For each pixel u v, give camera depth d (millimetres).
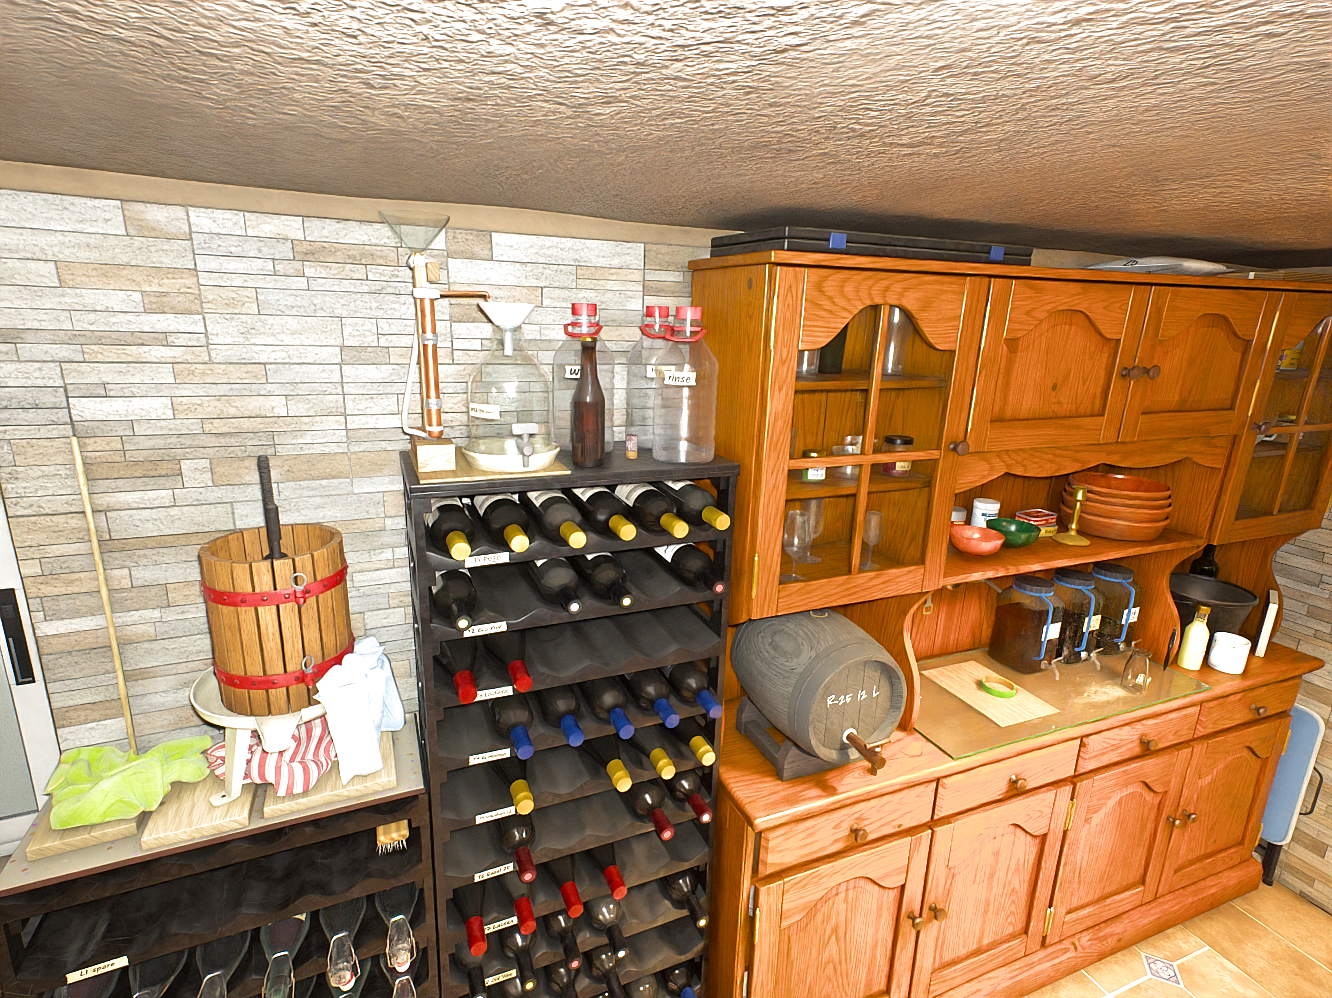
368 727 1166
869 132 729
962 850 1719
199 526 1256
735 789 1473
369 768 1177
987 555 1743
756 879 1488
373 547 1385
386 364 1310
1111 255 1982
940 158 822
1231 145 787
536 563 1311
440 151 876
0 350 1093
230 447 1243
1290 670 2090
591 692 1358
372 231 1243
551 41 494
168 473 1218
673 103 643
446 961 1344
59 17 496
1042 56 511
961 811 1690
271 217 1181
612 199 1192
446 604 1170
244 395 1233
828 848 1522
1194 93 577
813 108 654
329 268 1232
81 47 554
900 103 632
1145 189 1049
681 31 474
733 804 1475
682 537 1307
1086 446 1659
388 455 1352
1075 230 1446
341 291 1250
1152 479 2056
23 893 1042
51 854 1076
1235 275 1829
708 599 1368
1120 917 2119
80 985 1194
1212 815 2184
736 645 1653
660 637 1416
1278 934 2215
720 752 1563
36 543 1170
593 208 1291
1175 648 2044
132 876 1082
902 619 1675
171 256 1143
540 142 822
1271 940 2191
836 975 1652
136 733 1305
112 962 1099
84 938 1131
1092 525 1922
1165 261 1618
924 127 702
